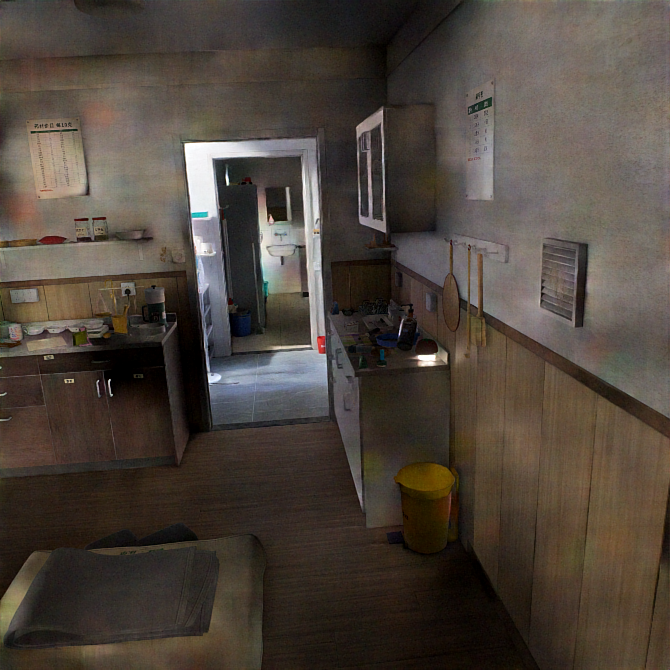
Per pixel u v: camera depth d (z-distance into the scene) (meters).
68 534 2.965
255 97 3.698
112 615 1.435
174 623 1.411
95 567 1.607
